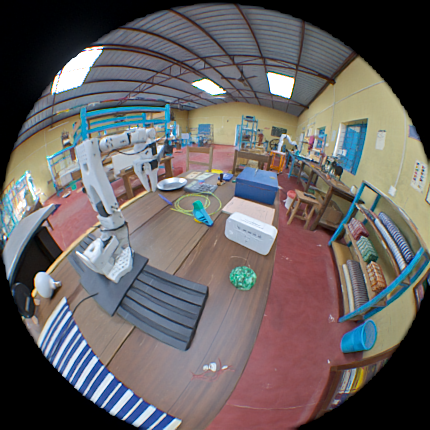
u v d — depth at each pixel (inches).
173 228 15.64
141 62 54.10
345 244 47.72
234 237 14.06
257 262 12.27
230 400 10.43
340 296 31.19
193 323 6.44
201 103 302.60
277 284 39.18
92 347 3.50
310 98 112.23
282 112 266.84
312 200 54.46
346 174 57.09
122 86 91.49
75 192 100.83
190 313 7.17
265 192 20.64
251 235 12.58
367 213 27.45
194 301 7.65
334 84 39.31
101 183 5.79
